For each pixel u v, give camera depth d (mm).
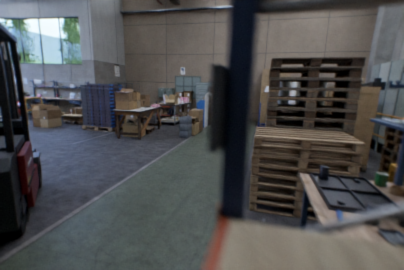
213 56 12295
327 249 449
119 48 12974
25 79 12229
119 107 7367
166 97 10385
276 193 3197
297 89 3639
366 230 1253
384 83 5592
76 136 7645
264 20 11430
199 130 8852
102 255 2368
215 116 464
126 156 5635
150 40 12954
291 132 3475
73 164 4998
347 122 3561
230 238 472
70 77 11579
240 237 476
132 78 13615
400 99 5627
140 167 4895
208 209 3277
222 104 481
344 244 466
